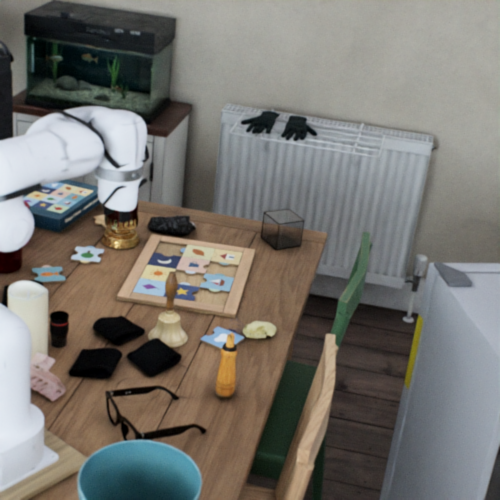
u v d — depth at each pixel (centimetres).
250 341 202.4
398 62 334.6
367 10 329.1
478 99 334.4
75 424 171.3
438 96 336.8
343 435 297.9
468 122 338.6
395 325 363.0
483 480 194.0
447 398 210.3
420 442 225.5
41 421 157.0
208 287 219.7
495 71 329.0
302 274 232.6
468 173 346.6
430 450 219.5
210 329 205.2
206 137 361.9
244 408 180.6
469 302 205.3
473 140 341.0
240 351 198.5
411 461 231.1
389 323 363.9
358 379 327.0
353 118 346.7
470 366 198.9
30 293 186.9
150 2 343.9
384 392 321.4
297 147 342.8
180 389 184.1
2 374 147.1
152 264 227.3
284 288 225.2
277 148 345.0
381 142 335.4
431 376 219.3
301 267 236.0
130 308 210.1
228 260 233.0
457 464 204.9
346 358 338.4
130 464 150.9
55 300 210.1
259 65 345.5
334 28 334.1
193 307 210.8
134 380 185.3
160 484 151.2
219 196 357.7
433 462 217.7
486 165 344.0
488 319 199.3
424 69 333.8
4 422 151.4
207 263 230.5
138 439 163.0
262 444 217.9
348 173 343.5
